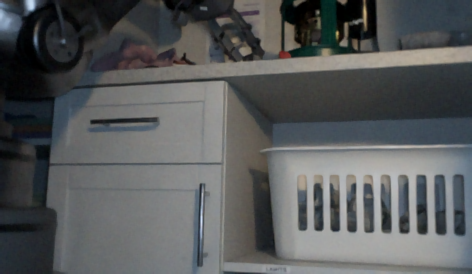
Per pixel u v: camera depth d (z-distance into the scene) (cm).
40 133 129.8
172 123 102.4
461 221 103.7
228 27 143.1
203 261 94.9
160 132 102.8
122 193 103.2
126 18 146.5
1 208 65.2
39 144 128.6
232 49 106.4
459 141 135.3
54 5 67.3
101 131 107.0
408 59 88.4
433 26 143.4
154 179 100.7
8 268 64.7
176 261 97.3
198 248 91.1
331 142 145.4
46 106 177.0
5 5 62.9
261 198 132.9
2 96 76.6
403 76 95.4
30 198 76.2
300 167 100.7
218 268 93.9
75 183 105.9
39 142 128.7
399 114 133.1
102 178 104.2
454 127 136.2
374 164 96.5
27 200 74.6
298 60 94.3
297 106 125.5
